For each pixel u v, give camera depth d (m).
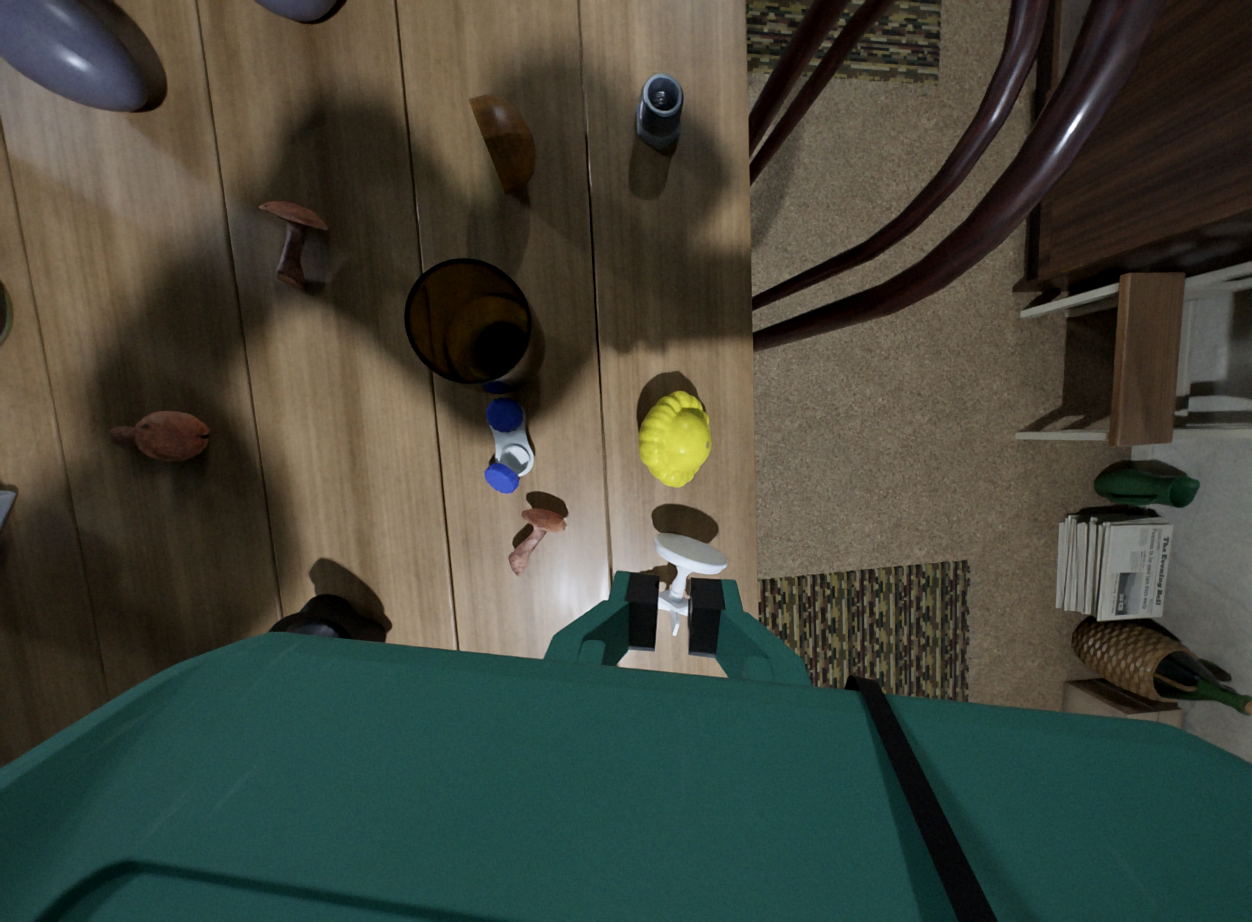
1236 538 1.064
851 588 1.195
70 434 0.297
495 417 0.308
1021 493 1.230
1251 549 1.040
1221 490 1.085
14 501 0.297
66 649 0.310
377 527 0.325
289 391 0.309
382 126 0.300
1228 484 1.072
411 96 0.300
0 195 0.279
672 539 0.328
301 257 0.302
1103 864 0.050
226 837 0.051
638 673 0.077
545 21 0.305
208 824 0.052
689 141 0.323
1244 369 1.035
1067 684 1.298
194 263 0.295
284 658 0.077
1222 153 0.754
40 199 0.282
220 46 0.284
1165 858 0.051
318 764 0.059
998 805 0.056
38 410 0.293
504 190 0.289
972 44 1.089
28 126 0.277
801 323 0.485
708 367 0.341
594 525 0.344
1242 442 1.045
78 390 0.295
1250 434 0.862
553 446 0.334
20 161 0.278
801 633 1.191
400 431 0.320
